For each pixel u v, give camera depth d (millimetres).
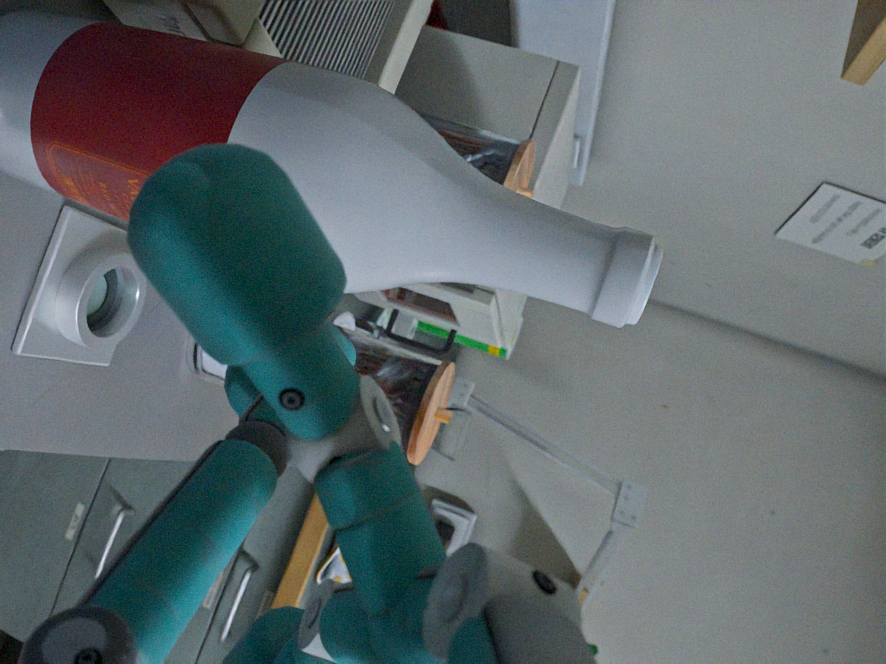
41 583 1130
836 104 746
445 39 642
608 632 1553
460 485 1659
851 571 1506
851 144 804
